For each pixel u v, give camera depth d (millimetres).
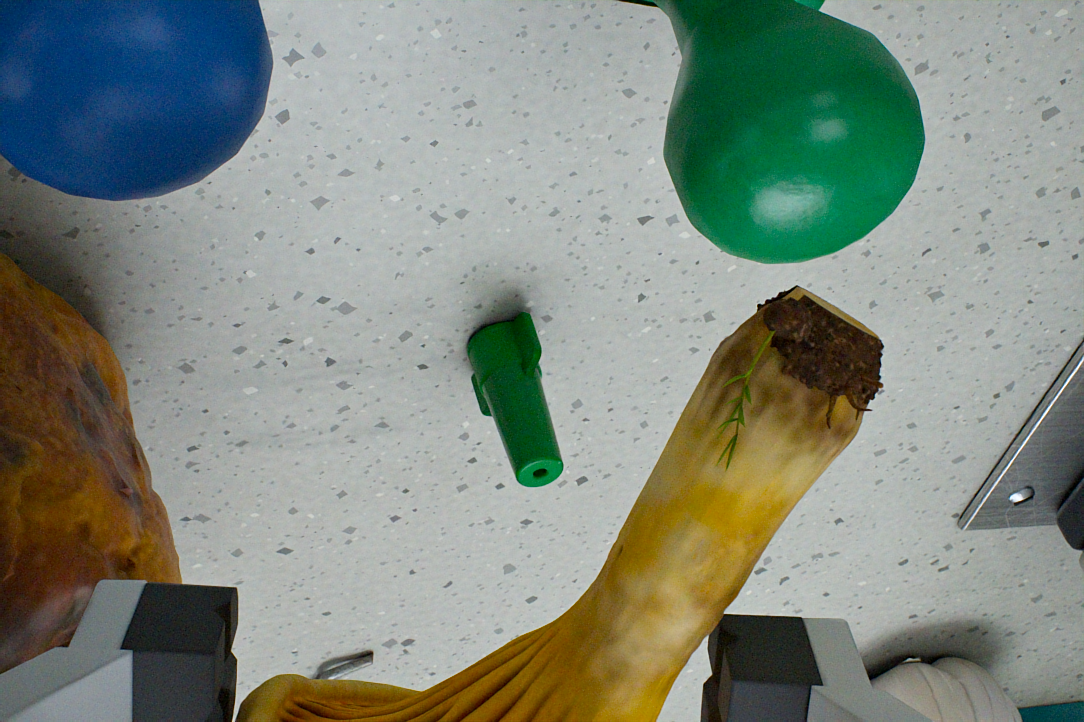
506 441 346
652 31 312
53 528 273
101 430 298
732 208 239
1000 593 502
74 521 276
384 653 445
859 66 234
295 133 309
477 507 408
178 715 189
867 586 481
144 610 193
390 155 318
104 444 296
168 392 351
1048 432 438
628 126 327
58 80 193
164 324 336
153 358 343
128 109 197
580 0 302
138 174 204
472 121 317
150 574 292
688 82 242
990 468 451
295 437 372
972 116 349
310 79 300
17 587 267
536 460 341
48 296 312
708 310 374
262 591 411
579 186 336
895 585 484
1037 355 418
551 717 195
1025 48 339
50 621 272
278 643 429
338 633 433
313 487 386
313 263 334
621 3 305
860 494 445
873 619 496
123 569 289
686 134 240
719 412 188
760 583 466
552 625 203
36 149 200
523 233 342
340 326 349
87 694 181
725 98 235
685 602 190
